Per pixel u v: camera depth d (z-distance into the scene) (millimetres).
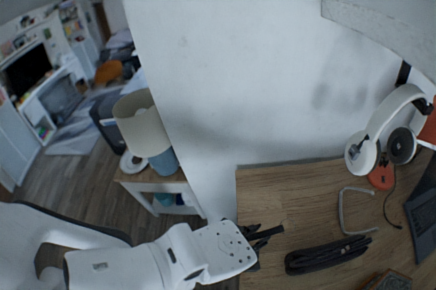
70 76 2456
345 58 288
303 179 473
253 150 498
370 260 250
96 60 3362
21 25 1178
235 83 351
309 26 255
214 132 450
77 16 2428
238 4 240
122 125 505
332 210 387
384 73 292
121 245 237
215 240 252
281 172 502
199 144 483
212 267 207
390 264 211
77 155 1707
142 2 230
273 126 432
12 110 1299
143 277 149
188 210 1085
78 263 118
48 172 1538
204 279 199
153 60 313
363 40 250
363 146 212
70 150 1770
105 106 1143
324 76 325
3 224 56
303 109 391
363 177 431
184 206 1108
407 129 199
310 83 341
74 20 2382
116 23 4061
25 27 1216
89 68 3148
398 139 225
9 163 1206
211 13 253
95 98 2708
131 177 772
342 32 250
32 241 88
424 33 53
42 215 132
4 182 1147
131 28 263
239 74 336
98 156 1660
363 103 364
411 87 137
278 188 466
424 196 281
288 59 307
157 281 152
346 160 261
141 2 230
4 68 1048
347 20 167
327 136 455
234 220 951
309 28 258
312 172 484
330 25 246
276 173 502
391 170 396
